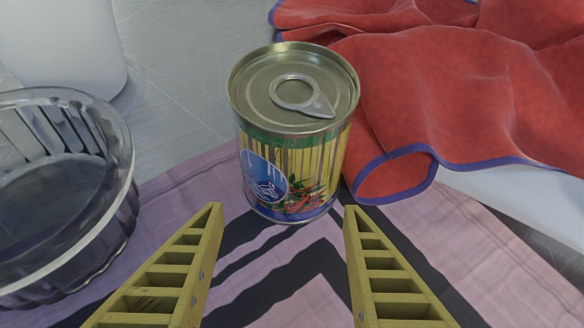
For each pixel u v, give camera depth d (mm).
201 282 112
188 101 252
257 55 169
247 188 194
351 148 202
